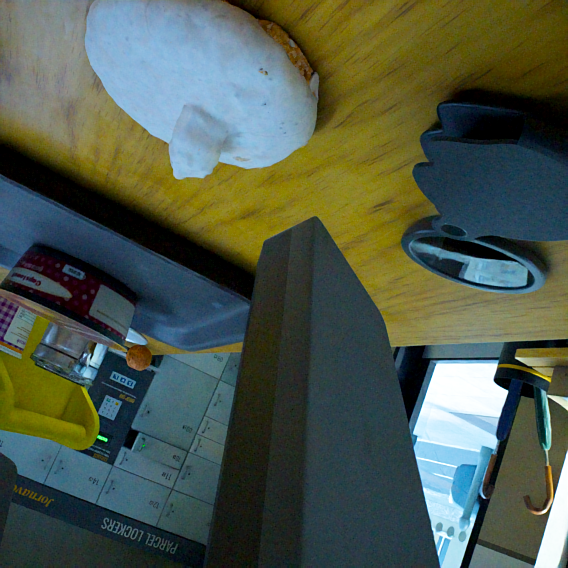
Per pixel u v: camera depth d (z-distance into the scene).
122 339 0.576
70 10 0.188
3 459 0.104
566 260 0.211
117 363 4.066
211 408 4.279
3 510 0.100
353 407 0.056
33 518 4.168
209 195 0.288
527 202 0.163
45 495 3.786
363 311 0.074
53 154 0.321
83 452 3.912
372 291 0.323
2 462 0.104
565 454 2.101
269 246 0.072
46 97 0.257
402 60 0.152
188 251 0.365
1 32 0.218
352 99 0.175
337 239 0.277
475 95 0.153
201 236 0.352
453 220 0.193
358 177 0.216
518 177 0.152
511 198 0.164
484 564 2.178
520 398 2.424
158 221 0.358
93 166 0.314
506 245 0.204
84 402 2.424
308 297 0.058
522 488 2.197
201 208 0.309
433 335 0.352
